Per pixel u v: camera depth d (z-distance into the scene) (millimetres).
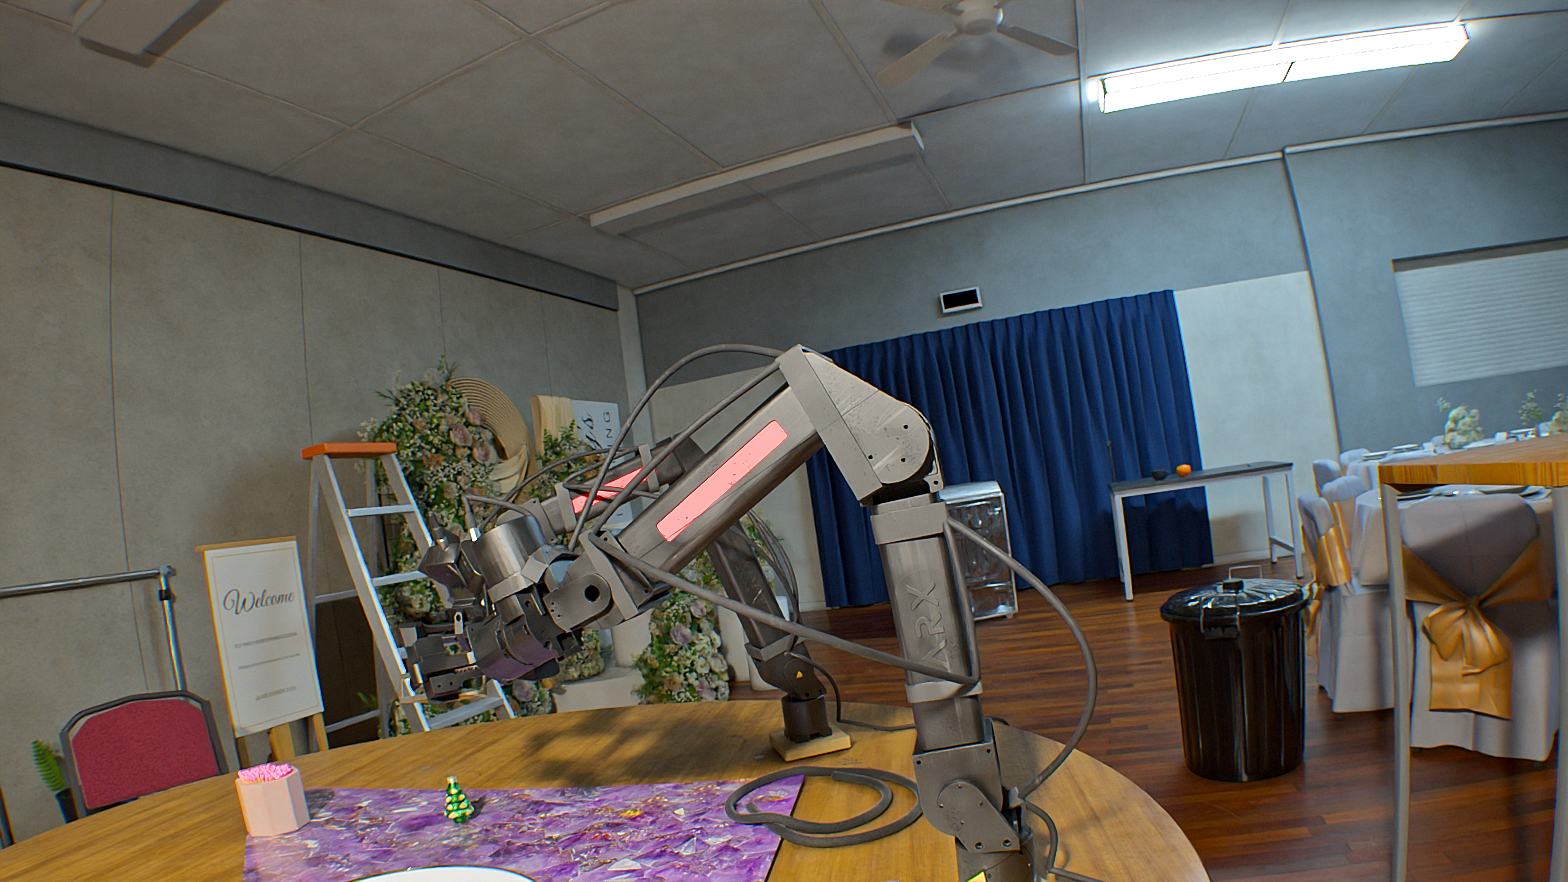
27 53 2331
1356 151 5551
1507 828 1513
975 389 6800
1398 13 3572
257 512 3819
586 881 746
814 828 809
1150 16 3725
